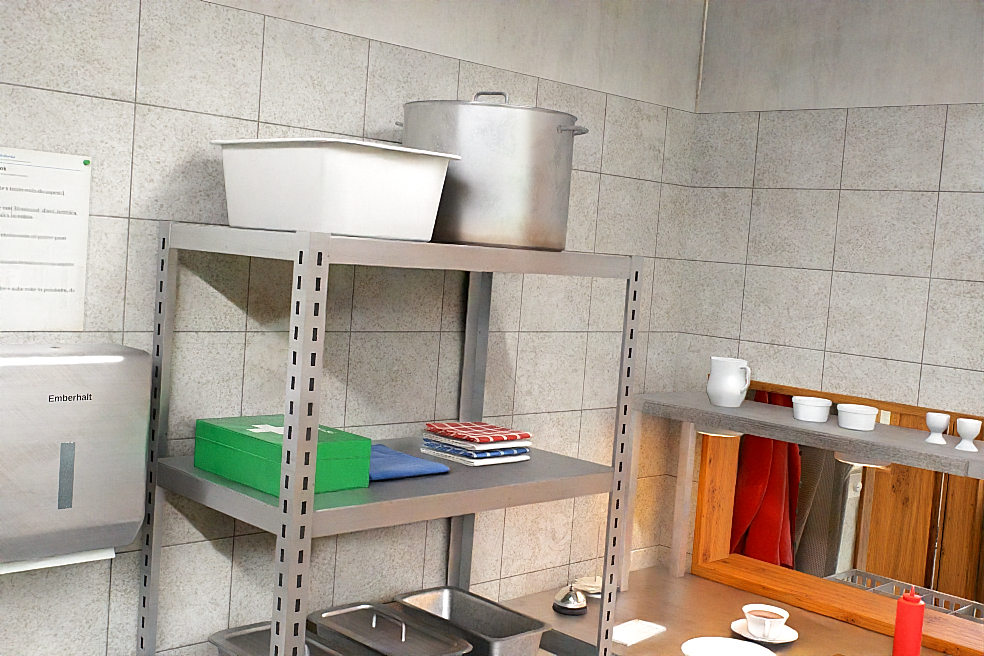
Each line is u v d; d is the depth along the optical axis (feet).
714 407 9.016
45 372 5.851
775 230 9.621
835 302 9.222
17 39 6.007
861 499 13.078
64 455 5.967
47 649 6.463
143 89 6.525
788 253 9.531
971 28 8.472
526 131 6.856
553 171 7.014
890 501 16.223
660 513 10.431
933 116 8.649
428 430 7.537
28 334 6.206
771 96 9.685
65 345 6.249
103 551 6.365
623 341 7.505
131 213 6.551
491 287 8.395
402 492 6.326
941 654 8.494
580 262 6.976
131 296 6.602
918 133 8.732
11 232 6.078
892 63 8.912
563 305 9.218
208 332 6.978
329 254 5.649
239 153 6.450
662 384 10.254
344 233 5.971
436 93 8.056
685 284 10.279
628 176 9.626
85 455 6.048
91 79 6.307
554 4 8.833
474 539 8.776
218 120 6.879
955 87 8.555
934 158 8.641
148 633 6.840
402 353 8.080
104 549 6.372
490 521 8.880
